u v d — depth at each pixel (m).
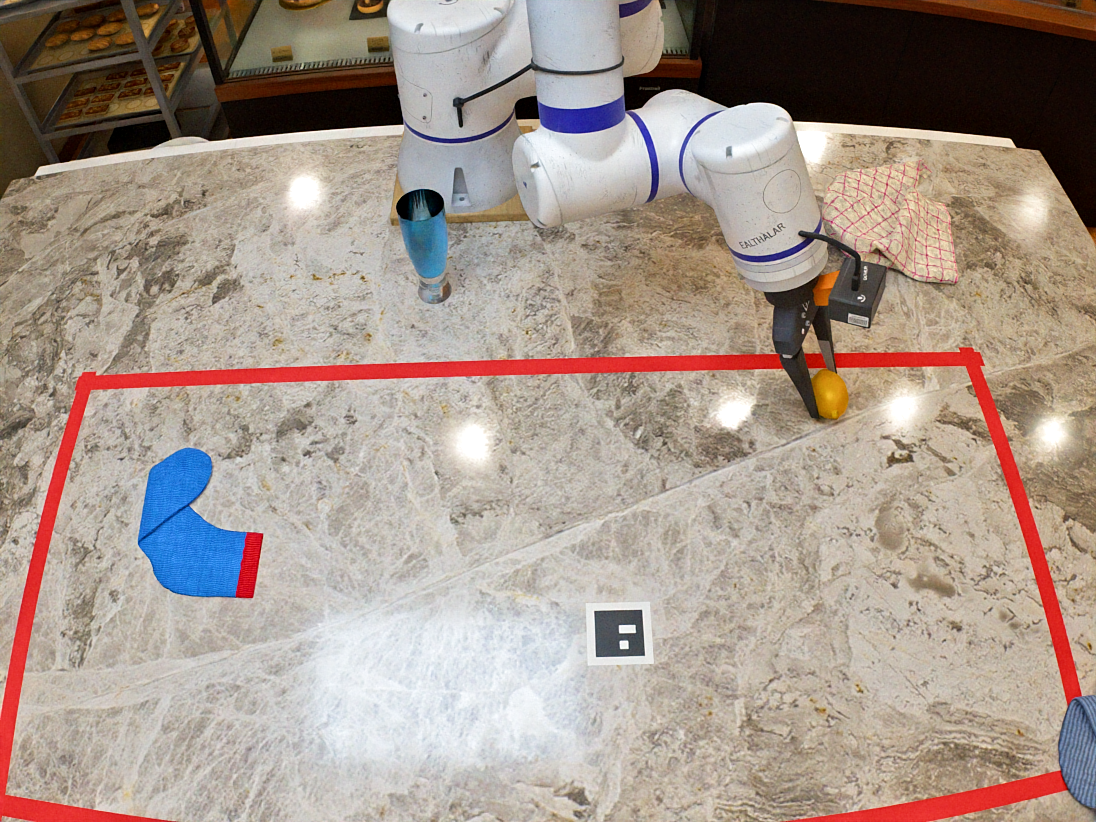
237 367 0.977
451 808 0.696
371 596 0.814
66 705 0.732
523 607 0.809
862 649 0.779
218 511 0.866
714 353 0.988
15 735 0.708
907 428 0.927
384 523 0.861
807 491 0.882
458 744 0.731
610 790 0.707
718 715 0.746
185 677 0.758
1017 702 0.736
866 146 1.229
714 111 0.758
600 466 0.900
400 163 1.106
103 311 1.034
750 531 0.855
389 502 0.875
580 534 0.855
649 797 0.702
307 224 1.119
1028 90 1.808
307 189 1.161
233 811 0.685
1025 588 0.808
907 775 0.703
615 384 0.962
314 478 0.891
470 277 1.057
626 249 1.086
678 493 0.881
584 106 0.715
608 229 1.108
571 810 0.696
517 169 0.801
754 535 0.853
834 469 0.897
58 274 1.078
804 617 0.800
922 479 0.888
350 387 0.960
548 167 0.745
